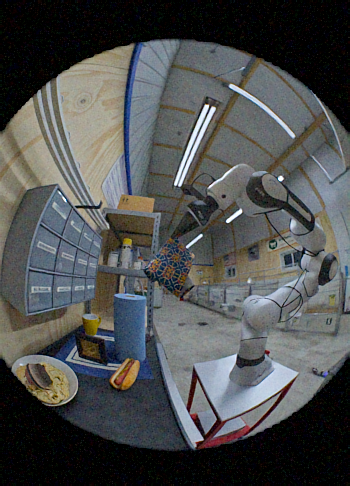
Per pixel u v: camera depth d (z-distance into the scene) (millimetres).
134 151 1156
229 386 180
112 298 1184
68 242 247
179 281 292
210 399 133
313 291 196
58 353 142
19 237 95
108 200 829
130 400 90
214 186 299
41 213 127
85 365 165
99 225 625
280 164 2266
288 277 2676
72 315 385
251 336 276
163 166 3380
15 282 69
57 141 112
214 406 95
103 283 914
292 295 240
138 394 120
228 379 223
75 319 403
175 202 5341
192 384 308
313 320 729
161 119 1777
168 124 1930
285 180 2704
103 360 217
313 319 677
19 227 98
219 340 1757
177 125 1957
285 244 2974
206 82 657
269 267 3616
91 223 626
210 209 322
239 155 2584
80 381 86
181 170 1172
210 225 7013
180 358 1243
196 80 642
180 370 942
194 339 1915
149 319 617
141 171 2067
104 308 894
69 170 222
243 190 296
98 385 106
